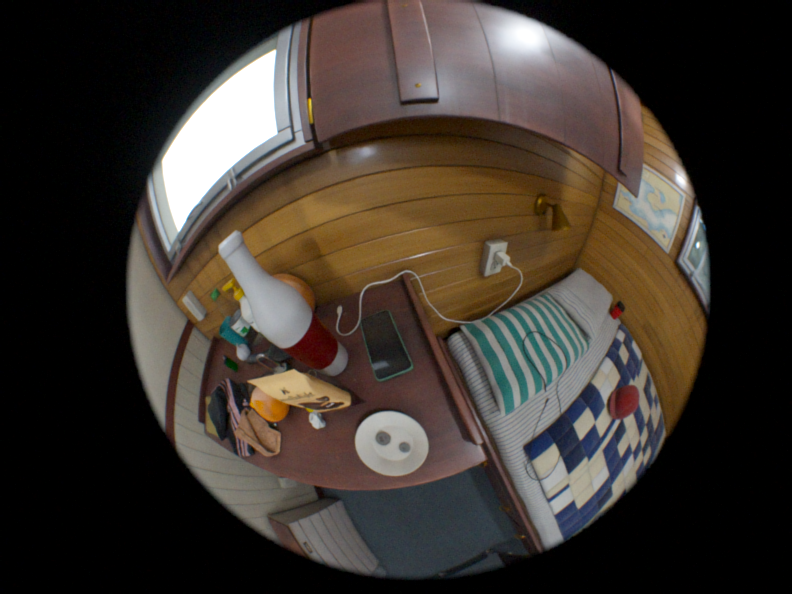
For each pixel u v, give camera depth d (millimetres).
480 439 141
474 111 98
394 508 286
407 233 351
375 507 278
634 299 349
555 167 301
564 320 482
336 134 118
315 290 363
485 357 488
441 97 89
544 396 381
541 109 68
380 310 362
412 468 123
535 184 339
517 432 322
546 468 158
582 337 423
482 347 513
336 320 349
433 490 402
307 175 195
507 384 389
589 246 681
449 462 137
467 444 156
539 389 356
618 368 272
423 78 66
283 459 100
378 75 62
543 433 275
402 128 192
